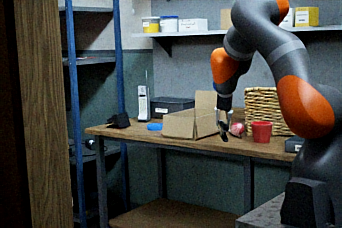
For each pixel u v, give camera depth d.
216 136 2.579
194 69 3.211
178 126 2.525
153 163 3.579
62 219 1.366
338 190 1.522
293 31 2.630
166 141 2.555
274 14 1.649
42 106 1.284
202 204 3.354
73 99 3.269
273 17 1.654
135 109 3.611
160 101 3.160
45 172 1.307
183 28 2.979
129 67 3.585
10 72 1.241
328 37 2.632
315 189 1.482
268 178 3.004
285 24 2.550
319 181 1.510
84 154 3.537
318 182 1.503
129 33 3.535
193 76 3.224
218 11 3.032
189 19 2.938
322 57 2.669
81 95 3.959
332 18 2.604
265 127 2.354
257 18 1.608
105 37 3.692
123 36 3.576
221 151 2.349
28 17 1.230
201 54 3.159
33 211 1.284
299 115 1.463
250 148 2.282
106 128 2.919
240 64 2.004
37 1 1.248
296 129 1.486
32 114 1.260
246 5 1.625
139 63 3.519
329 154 1.529
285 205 1.533
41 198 1.302
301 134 1.492
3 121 1.339
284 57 1.564
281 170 2.940
